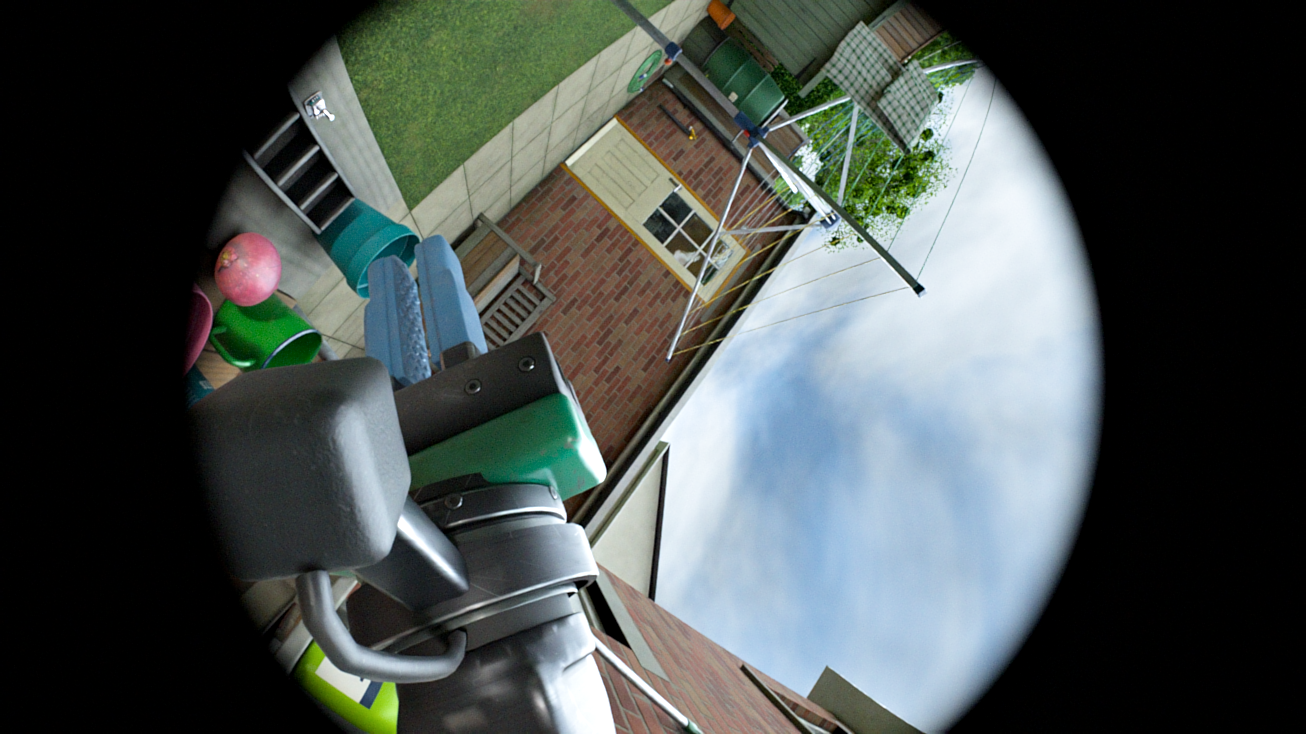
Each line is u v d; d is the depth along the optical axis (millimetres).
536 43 1986
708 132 4507
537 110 2639
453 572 63
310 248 477
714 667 2013
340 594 376
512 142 2707
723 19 3644
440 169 2193
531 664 69
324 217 402
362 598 69
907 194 10752
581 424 99
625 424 4003
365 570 52
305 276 508
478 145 2349
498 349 104
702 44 3955
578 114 3316
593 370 3927
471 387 99
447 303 123
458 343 115
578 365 3882
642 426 4020
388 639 64
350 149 415
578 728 69
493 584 71
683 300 4283
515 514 85
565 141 3573
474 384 99
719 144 4545
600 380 3945
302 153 307
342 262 453
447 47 1480
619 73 3318
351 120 382
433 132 1872
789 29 3293
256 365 396
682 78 4486
